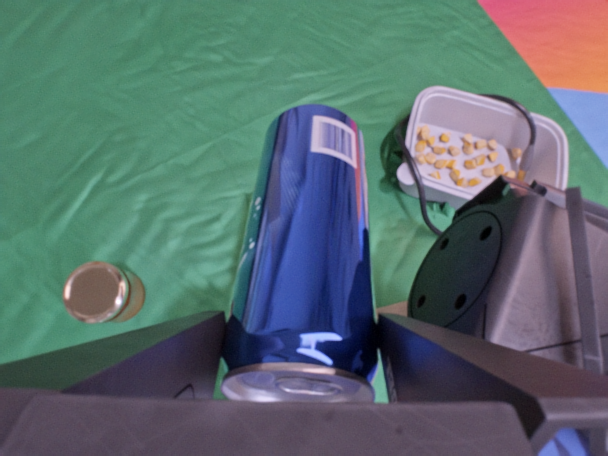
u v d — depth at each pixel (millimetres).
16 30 474
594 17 565
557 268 121
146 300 405
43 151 436
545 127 432
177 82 473
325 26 514
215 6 507
